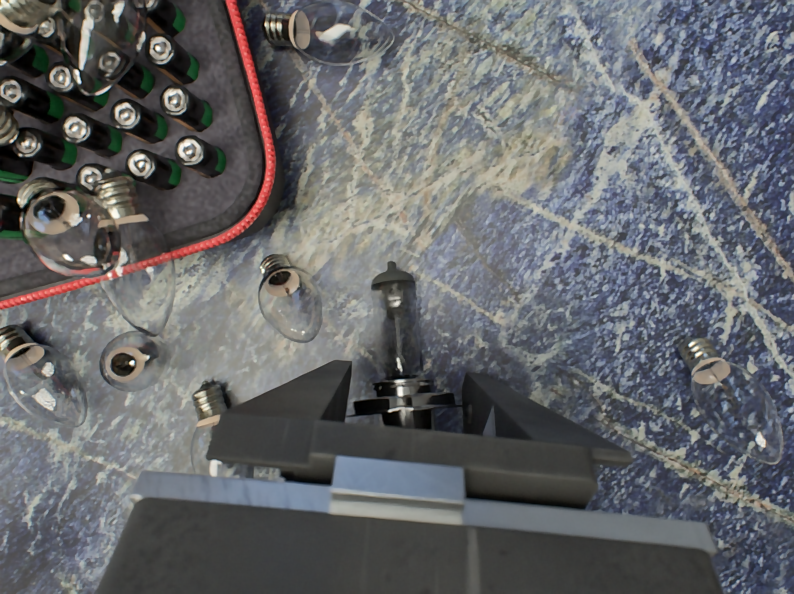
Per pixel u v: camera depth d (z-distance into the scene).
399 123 0.217
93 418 0.225
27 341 0.216
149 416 0.224
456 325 0.219
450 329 0.219
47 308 0.224
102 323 0.223
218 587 0.083
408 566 0.087
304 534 0.090
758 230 0.214
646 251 0.216
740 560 0.219
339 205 0.219
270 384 0.222
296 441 0.102
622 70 0.214
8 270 0.190
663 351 0.217
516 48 0.215
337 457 0.095
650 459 0.219
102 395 0.224
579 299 0.217
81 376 0.224
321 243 0.220
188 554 0.086
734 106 0.213
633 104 0.214
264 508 0.092
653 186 0.215
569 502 0.102
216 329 0.222
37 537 0.227
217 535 0.088
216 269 0.221
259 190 0.183
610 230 0.216
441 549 0.090
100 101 0.185
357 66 0.217
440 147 0.217
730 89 0.213
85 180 0.171
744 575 0.219
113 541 0.226
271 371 0.222
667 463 0.218
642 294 0.217
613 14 0.213
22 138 0.171
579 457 0.100
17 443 0.226
